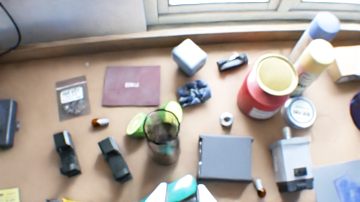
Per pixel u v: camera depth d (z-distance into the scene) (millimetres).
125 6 746
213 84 748
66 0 692
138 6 752
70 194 636
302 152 609
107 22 802
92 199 634
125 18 795
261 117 684
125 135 693
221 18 908
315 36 623
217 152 633
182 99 718
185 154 679
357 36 796
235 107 726
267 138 696
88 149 678
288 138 646
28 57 750
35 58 760
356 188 645
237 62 747
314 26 612
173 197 621
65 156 644
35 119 703
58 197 633
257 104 630
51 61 768
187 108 722
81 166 662
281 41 805
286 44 801
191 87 727
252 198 642
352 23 942
